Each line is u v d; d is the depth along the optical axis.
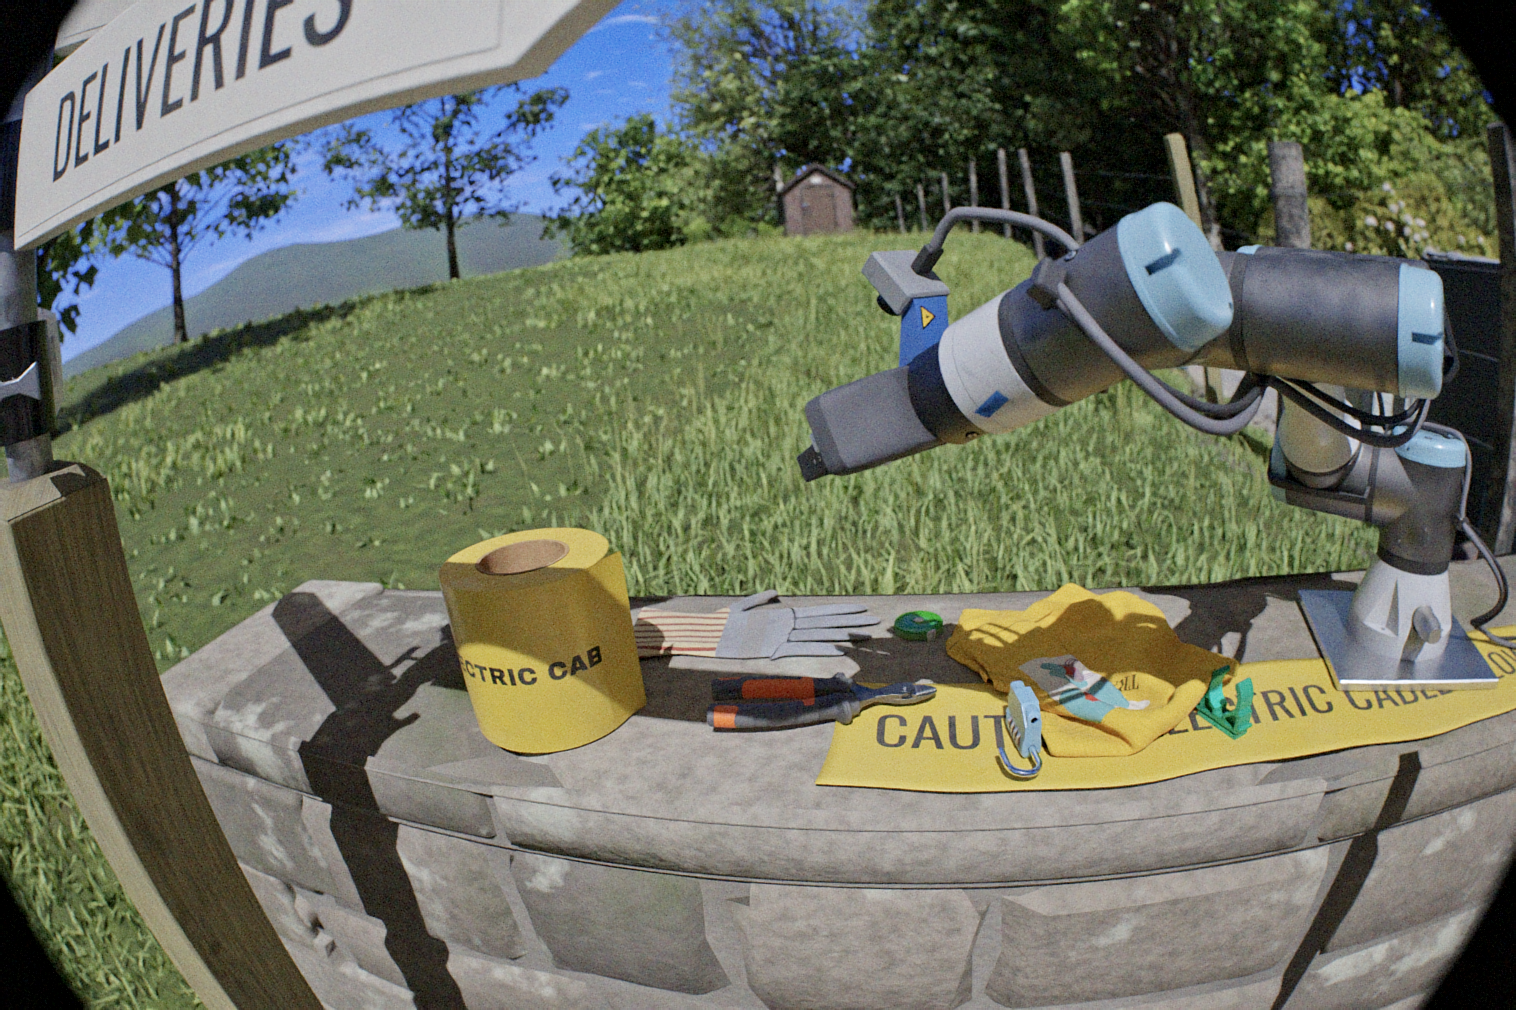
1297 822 0.423
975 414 0.356
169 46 0.190
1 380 0.260
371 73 0.181
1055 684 0.573
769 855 0.516
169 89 0.195
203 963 0.370
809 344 5.112
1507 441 1.014
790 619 0.791
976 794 0.503
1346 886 0.449
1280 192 1.983
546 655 0.569
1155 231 0.252
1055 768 0.503
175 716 0.667
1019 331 0.316
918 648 0.713
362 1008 0.803
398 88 0.182
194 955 0.365
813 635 0.744
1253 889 0.450
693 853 0.530
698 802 0.537
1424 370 0.223
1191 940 0.474
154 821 0.357
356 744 0.621
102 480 0.334
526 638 0.561
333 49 0.180
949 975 0.529
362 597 0.964
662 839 0.532
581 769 0.576
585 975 0.653
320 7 0.176
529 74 0.184
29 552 0.274
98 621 0.329
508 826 0.566
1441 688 0.443
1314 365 0.275
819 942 0.544
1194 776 0.466
